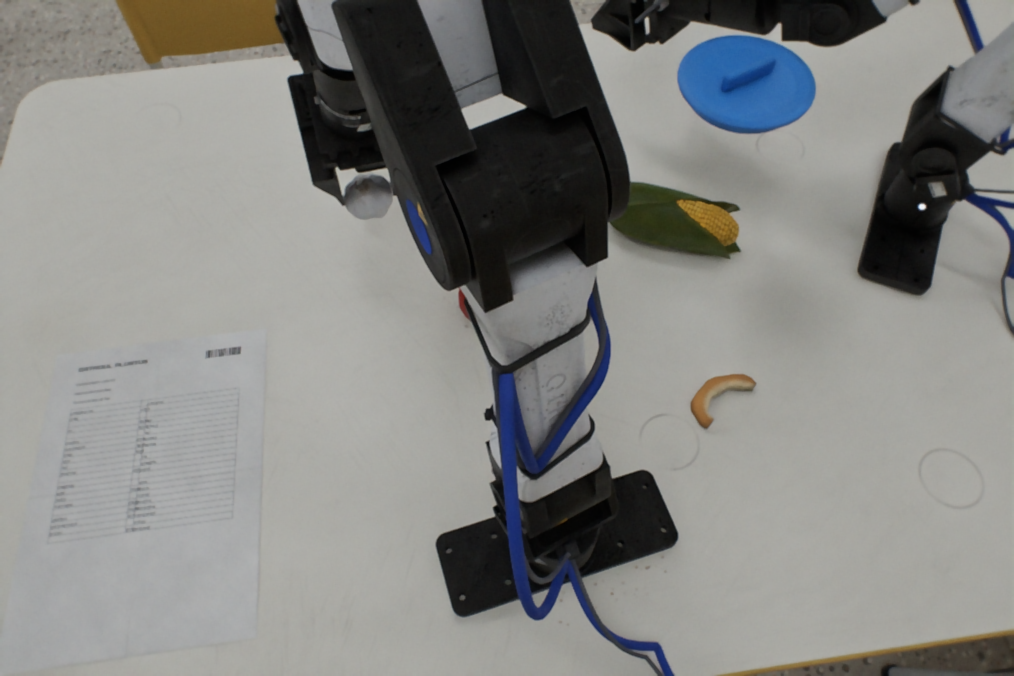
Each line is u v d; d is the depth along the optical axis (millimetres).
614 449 658
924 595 590
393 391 691
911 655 1105
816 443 657
